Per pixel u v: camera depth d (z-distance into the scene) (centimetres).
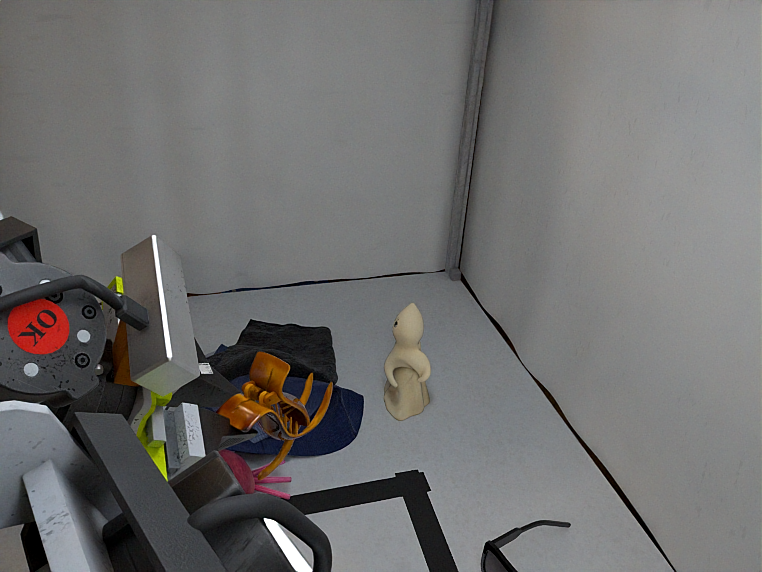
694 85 59.9
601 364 79.2
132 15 86.8
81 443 18.8
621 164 72.1
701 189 60.5
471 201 114.9
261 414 42.0
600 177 76.2
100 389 34.4
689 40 59.9
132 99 92.3
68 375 28.0
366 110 102.6
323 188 108.2
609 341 77.1
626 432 76.0
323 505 73.8
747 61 54.0
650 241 68.1
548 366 92.7
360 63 98.5
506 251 102.3
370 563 67.7
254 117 98.5
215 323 104.3
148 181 99.3
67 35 86.1
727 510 60.7
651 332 69.7
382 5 94.7
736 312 57.8
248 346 95.5
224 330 102.8
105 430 17.9
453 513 73.8
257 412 42.1
